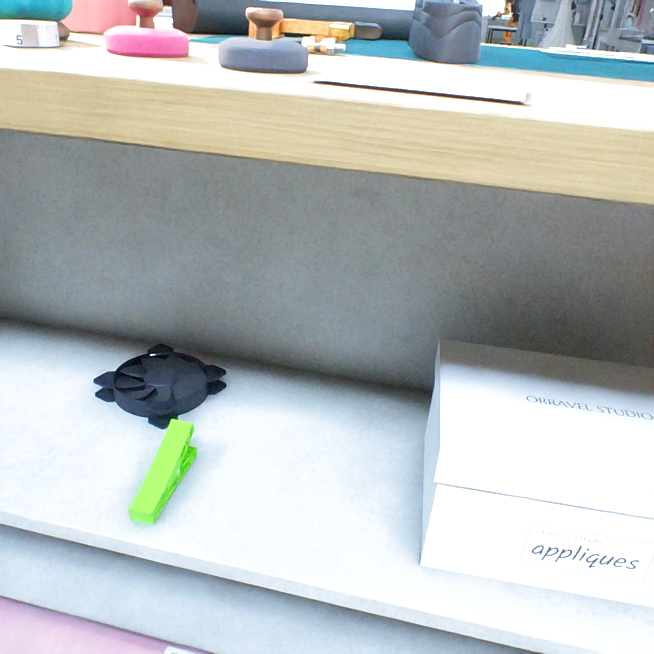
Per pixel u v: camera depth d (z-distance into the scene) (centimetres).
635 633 52.8
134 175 80.6
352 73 41.9
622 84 50.3
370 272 79.0
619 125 30.6
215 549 58.3
